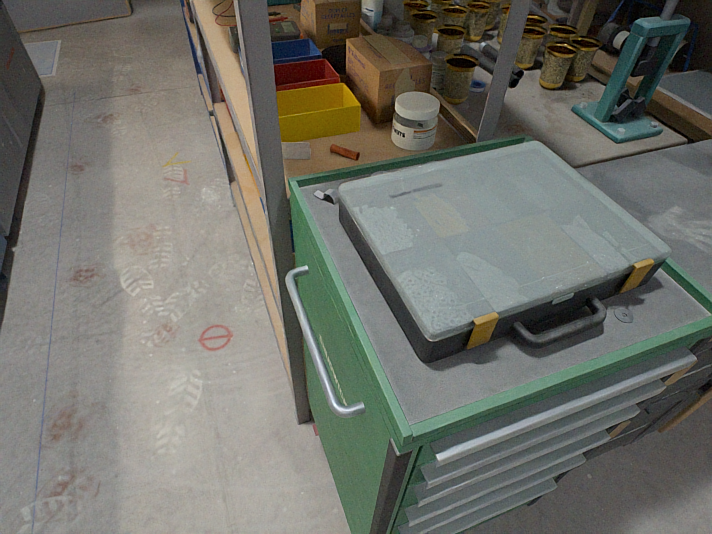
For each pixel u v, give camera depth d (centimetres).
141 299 181.3
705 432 150.7
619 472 141.0
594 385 57.6
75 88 300.2
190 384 156.7
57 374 157.6
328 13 122.7
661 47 108.0
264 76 64.8
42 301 179.0
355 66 103.6
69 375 157.5
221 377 159.0
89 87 301.7
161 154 250.9
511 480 74.9
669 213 84.8
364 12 155.3
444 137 98.6
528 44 133.8
